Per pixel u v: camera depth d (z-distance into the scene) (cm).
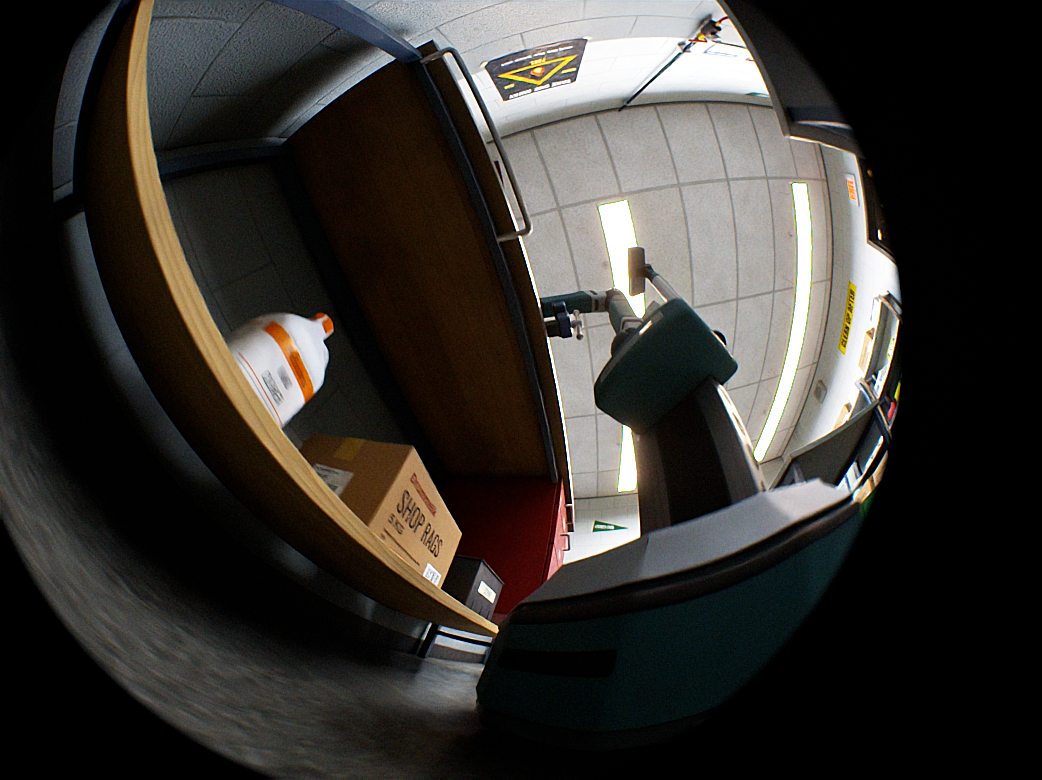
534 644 14.7
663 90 105.1
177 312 12.9
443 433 113.9
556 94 119.4
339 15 23.9
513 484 109.7
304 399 40.0
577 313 87.5
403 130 62.7
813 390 140.5
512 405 94.3
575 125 183.6
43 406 9.5
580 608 14.5
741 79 45.4
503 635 19.9
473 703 21.3
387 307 92.7
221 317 59.3
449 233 73.5
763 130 85.6
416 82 54.4
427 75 49.5
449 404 104.3
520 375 87.4
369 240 82.8
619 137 173.2
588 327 271.0
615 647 8.8
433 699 20.6
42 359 13.7
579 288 256.2
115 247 15.5
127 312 21.6
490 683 13.3
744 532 9.2
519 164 220.6
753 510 10.4
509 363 86.7
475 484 117.5
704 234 177.7
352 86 59.0
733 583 6.3
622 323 72.9
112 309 29.0
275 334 35.8
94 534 7.5
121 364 35.2
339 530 20.8
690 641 5.1
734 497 23.7
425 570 44.4
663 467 44.6
